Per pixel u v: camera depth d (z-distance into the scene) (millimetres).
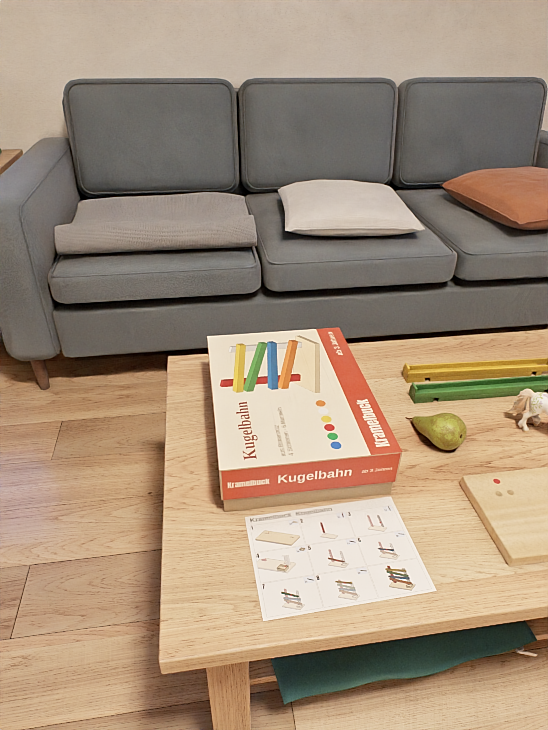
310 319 1579
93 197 1856
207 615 591
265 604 602
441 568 644
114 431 1475
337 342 924
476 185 1699
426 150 1925
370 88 1828
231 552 660
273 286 1472
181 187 1869
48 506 1248
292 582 625
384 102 1847
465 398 926
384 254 1490
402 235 1562
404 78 2065
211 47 1910
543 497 718
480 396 928
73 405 1569
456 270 1565
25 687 914
